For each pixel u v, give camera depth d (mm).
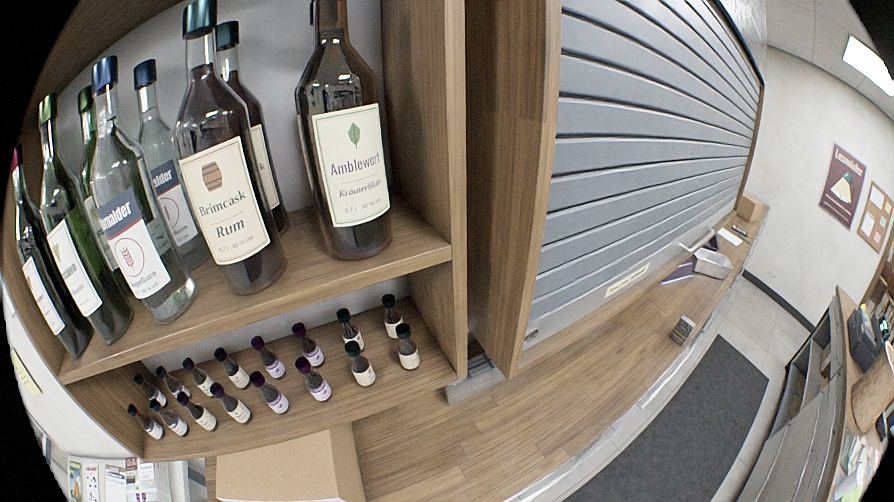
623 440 1245
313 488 309
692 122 395
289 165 343
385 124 383
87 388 112
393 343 472
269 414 337
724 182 698
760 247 2067
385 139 396
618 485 1030
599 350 733
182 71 186
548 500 1035
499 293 374
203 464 519
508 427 571
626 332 778
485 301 421
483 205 347
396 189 421
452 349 403
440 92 215
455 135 230
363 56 314
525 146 246
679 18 254
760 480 576
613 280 498
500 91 248
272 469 318
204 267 261
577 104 254
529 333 428
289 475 317
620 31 227
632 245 473
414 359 411
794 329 1558
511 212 298
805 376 1024
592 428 547
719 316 1915
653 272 615
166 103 193
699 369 1526
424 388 402
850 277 884
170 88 186
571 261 396
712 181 605
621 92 273
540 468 484
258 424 319
